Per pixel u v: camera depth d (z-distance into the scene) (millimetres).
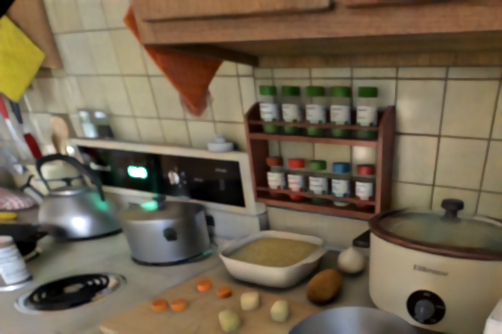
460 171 747
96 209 983
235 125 909
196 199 1005
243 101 868
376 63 713
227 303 646
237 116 894
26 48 940
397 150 777
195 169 954
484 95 664
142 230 795
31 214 1162
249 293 629
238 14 478
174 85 673
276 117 809
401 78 710
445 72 671
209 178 949
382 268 601
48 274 789
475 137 704
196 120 956
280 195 900
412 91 709
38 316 635
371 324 528
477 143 708
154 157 992
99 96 1047
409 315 598
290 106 768
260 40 499
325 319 514
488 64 641
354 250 793
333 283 684
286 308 597
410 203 825
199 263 899
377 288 633
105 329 563
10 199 1178
